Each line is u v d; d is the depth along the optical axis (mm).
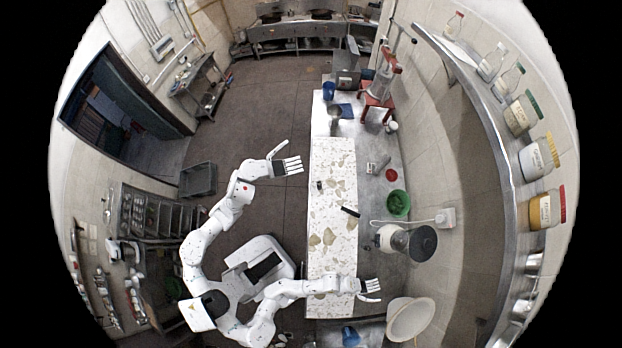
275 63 2563
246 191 512
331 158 961
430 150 656
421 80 652
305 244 1506
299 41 2564
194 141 1995
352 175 920
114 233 358
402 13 588
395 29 760
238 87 2356
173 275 1108
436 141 603
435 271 476
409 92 806
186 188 1711
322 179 916
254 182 1749
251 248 1152
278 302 533
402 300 392
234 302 435
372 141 1001
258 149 1896
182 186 1631
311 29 1974
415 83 718
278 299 534
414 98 760
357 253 766
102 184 448
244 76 2468
